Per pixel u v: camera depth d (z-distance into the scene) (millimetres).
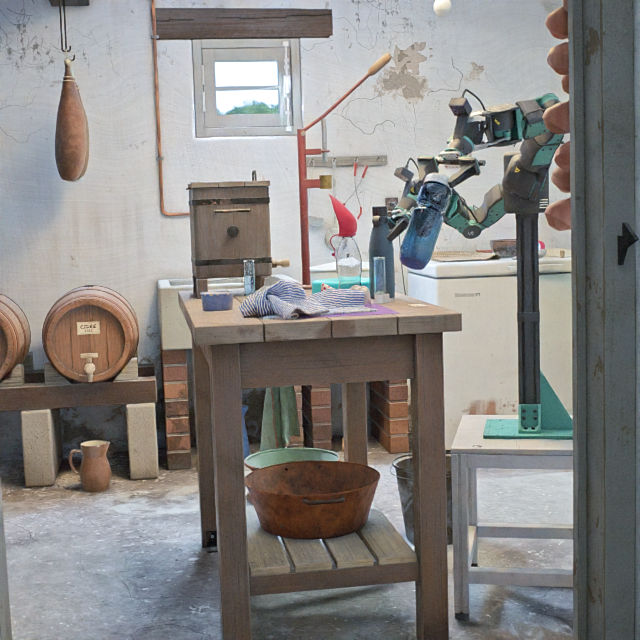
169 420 4636
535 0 5174
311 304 2620
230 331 2498
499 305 4661
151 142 4940
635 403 1390
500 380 4696
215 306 2827
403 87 5107
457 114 2528
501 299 4660
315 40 5017
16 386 4412
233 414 2564
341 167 5097
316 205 5094
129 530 3793
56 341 4394
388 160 5131
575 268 1418
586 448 1443
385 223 2997
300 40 5007
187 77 4936
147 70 4904
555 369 4733
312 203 5090
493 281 4646
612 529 1402
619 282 1370
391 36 5073
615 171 1354
